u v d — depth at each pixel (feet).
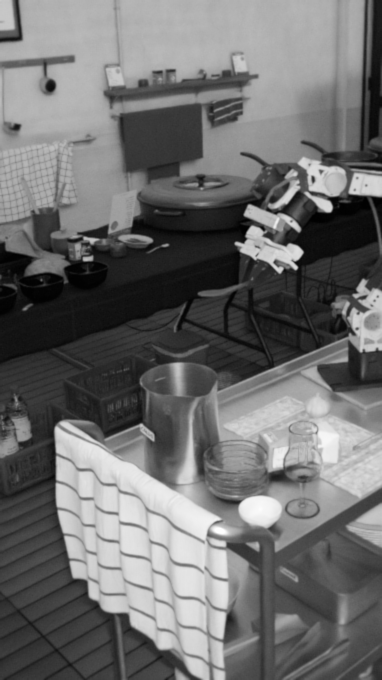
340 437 5.195
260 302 15.010
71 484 4.775
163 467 4.775
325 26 19.455
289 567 5.510
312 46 19.353
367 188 5.316
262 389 5.915
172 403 4.599
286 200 5.289
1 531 9.420
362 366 5.791
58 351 14.317
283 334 14.194
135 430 5.292
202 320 15.443
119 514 4.347
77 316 9.546
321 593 5.326
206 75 17.135
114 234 11.662
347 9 19.328
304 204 5.326
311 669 4.988
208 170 18.287
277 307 15.345
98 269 9.972
